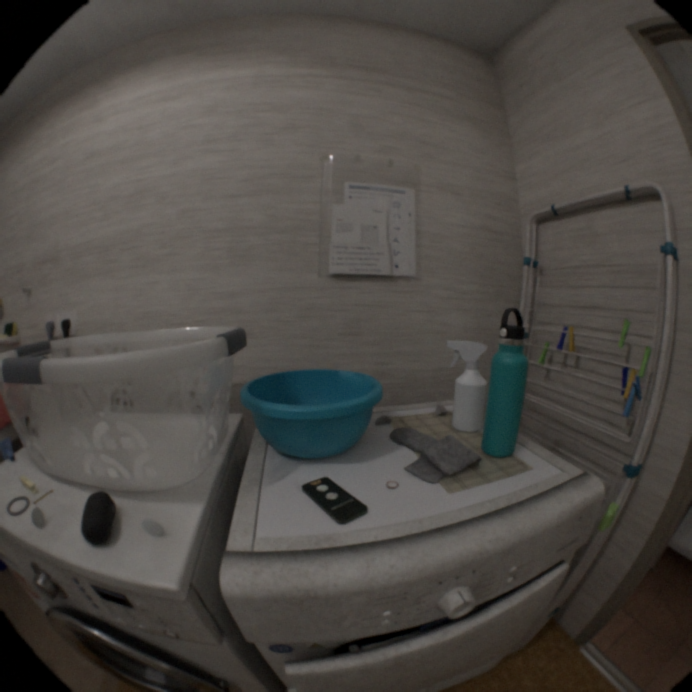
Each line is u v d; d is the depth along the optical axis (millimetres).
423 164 851
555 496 363
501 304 1005
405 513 374
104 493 264
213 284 760
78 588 153
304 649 267
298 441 473
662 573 588
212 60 578
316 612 243
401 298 908
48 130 386
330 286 849
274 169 743
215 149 679
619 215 552
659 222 430
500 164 919
